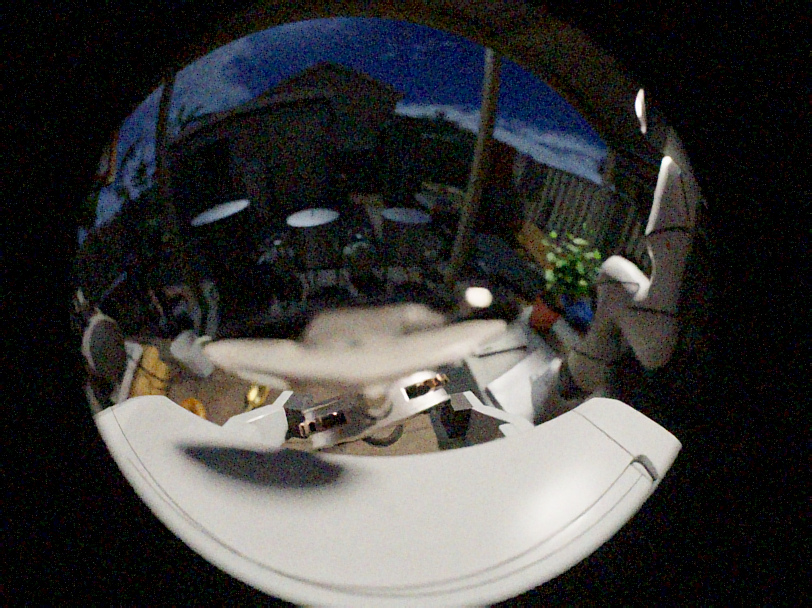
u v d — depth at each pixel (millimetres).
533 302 1286
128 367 135
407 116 3003
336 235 1610
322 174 3541
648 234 119
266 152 2868
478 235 2170
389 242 1695
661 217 79
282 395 78
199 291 1311
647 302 129
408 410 67
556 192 2602
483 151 1150
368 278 2073
